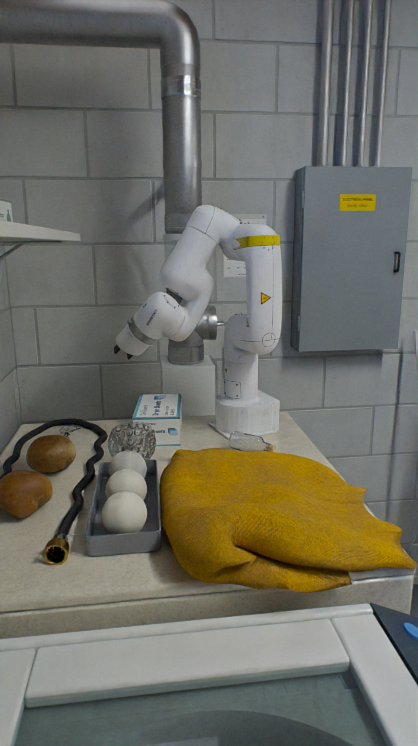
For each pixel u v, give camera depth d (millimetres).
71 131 1574
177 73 1257
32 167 1584
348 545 698
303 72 1618
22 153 1572
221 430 1208
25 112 1546
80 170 1604
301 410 1898
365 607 678
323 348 1735
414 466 2012
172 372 1409
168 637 628
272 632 634
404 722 514
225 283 1746
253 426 1186
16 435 1213
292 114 1647
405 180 1635
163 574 697
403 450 1989
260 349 1077
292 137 1661
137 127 1595
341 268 1677
